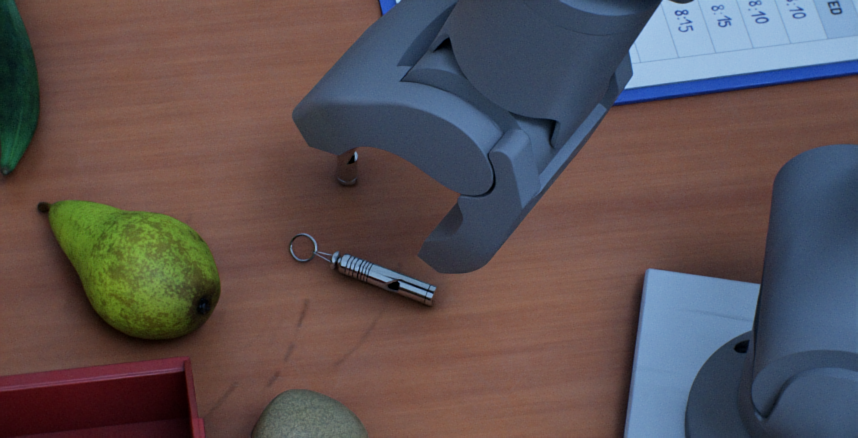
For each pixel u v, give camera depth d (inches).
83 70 48.92
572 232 46.81
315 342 45.12
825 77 49.27
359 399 44.39
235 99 48.57
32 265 46.00
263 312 45.49
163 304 43.43
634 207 47.21
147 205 46.92
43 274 45.88
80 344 44.95
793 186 40.58
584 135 39.65
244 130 48.10
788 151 48.15
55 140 47.82
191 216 46.79
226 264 46.13
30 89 47.70
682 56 49.34
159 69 48.99
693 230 46.92
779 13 50.12
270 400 44.33
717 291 45.30
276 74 48.99
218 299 44.25
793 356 38.34
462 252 40.14
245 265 46.13
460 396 44.49
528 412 44.32
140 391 43.04
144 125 48.11
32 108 47.49
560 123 37.56
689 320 44.89
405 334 45.28
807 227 39.51
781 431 39.39
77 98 48.48
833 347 38.07
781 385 38.98
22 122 47.10
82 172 47.36
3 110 47.30
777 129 48.49
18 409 42.91
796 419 38.98
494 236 39.12
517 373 44.83
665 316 44.93
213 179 47.35
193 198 47.06
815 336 38.29
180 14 49.89
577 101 37.13
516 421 44.20
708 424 42.86
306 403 42.47
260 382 44.56
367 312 45.56
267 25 49.77
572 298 45.88
